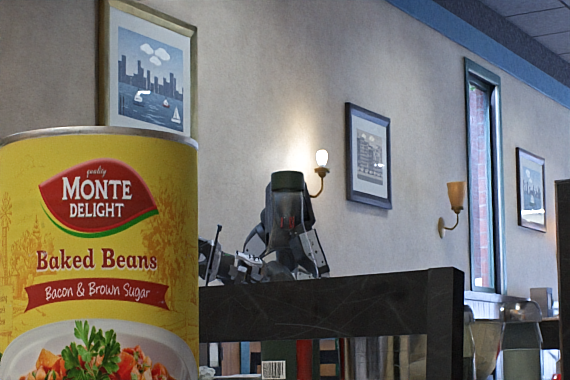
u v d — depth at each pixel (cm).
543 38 901.0
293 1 583.2
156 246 43.9
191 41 500.6
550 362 894.7
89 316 42.8
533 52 897.3
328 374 590.0
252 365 501.7
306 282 107.5
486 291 801.9
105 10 450.7
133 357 43.1
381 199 651.6
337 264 607.3
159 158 44.3
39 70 420.7
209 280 349.7
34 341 43.2
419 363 139.1
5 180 45.0
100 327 42.8
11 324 44.0
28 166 43.9
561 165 946.8
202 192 505.0
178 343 44.4
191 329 45.3
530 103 888.8
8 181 44.7
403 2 692.7
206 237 505.7
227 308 112.0
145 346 43.3
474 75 800.0
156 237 44.0
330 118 609.8
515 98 860.1
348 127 622.6
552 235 916.5
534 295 841.4
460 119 765.1
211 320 112.9
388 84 673.2
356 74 638.7
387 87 671.8
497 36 830.3
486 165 820.6
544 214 895.7
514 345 218.9
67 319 42.8
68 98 433.4
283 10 574.1
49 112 424.0
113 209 43.3
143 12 471.7
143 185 43.8
